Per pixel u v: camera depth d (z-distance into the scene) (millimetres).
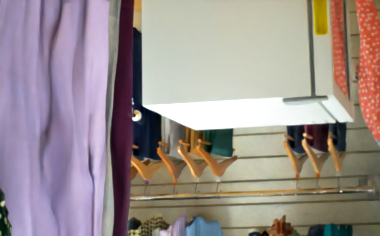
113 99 1759
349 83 2541
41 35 1694
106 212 1651
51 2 1697
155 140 3901
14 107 1685
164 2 2272
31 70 1682
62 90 1644
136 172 3915
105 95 1647
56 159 1627
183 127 3852
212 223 3769
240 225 4049
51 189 1623
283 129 4042
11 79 1697
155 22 2272
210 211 4107
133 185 4268
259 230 3467
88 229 1603
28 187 1648
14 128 1678
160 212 4190
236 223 4056
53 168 1627
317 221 3929
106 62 1655
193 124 2582
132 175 3875
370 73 3148
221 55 2208
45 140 1642
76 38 1658
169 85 2237
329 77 2120
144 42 2273
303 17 2159
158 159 3934
